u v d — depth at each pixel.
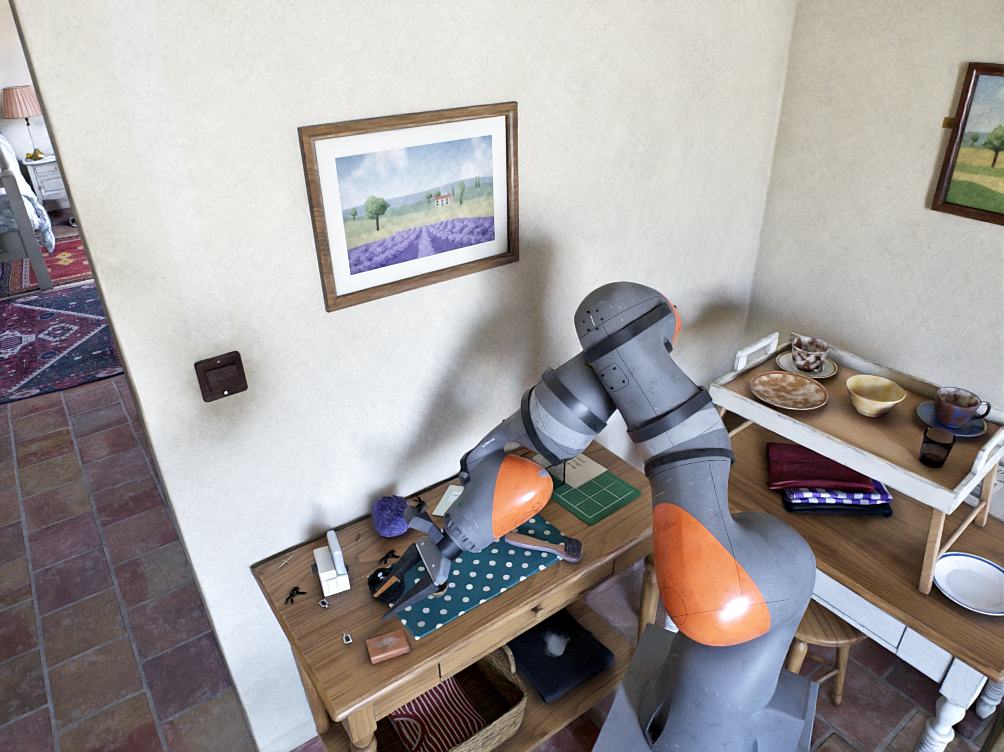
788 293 2.050
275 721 1.647
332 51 1.120
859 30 1.648
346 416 1.425
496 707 1.714
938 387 1.474
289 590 1.350
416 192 1.313
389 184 1.273
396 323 1.409
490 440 1.239
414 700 1.685
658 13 1.501
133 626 2.215
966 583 1.328
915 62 1.569
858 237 1.818
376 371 1.426
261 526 1.404
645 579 1.673
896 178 1.689
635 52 1.506
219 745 1.846
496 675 1.743
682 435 0.982
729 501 1.578
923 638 1.283
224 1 0.997
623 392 1.015
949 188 1.590
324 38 1.104
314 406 1.369
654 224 1.767
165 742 1.854
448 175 1.341
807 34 1.757
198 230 1.105
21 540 2.583
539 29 1.338
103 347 4.066
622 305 1.006
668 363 1.003
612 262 1.727
